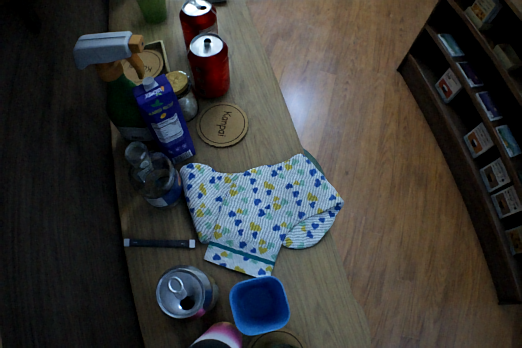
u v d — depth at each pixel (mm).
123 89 382
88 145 401
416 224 1438
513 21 996
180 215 467
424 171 1543
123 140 506
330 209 477
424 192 1501
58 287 241
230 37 599
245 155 507
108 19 612
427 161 1565
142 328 404
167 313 306
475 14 1096
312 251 459
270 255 447
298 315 425
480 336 1246
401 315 1281
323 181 478
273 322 360
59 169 301
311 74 1716
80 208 334
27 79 256
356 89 1699
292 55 1759
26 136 244
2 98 210
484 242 1383
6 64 218
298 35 1824
